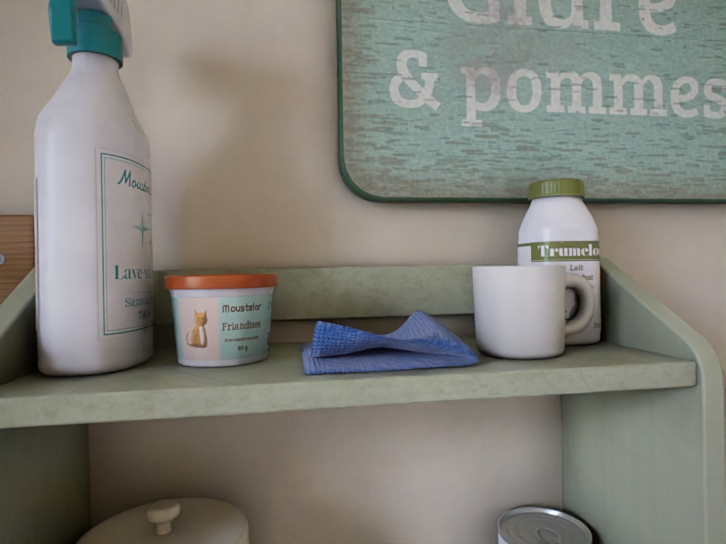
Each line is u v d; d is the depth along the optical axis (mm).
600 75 458
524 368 301
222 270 412
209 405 266
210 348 319
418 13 430
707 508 309
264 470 428
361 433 442
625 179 463
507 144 445
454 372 293
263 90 430
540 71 449
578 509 446
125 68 412
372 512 443
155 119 416
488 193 442
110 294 304
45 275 296
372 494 443
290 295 421
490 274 334
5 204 398
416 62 431
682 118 472
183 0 420
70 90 308
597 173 459
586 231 382
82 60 323
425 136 433
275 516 430
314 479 435
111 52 329
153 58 416
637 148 465
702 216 497
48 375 306
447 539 454
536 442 468
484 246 461
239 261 426
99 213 300
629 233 484
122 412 260
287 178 433
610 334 397
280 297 419
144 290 337
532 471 467
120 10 351
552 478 470
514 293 325
